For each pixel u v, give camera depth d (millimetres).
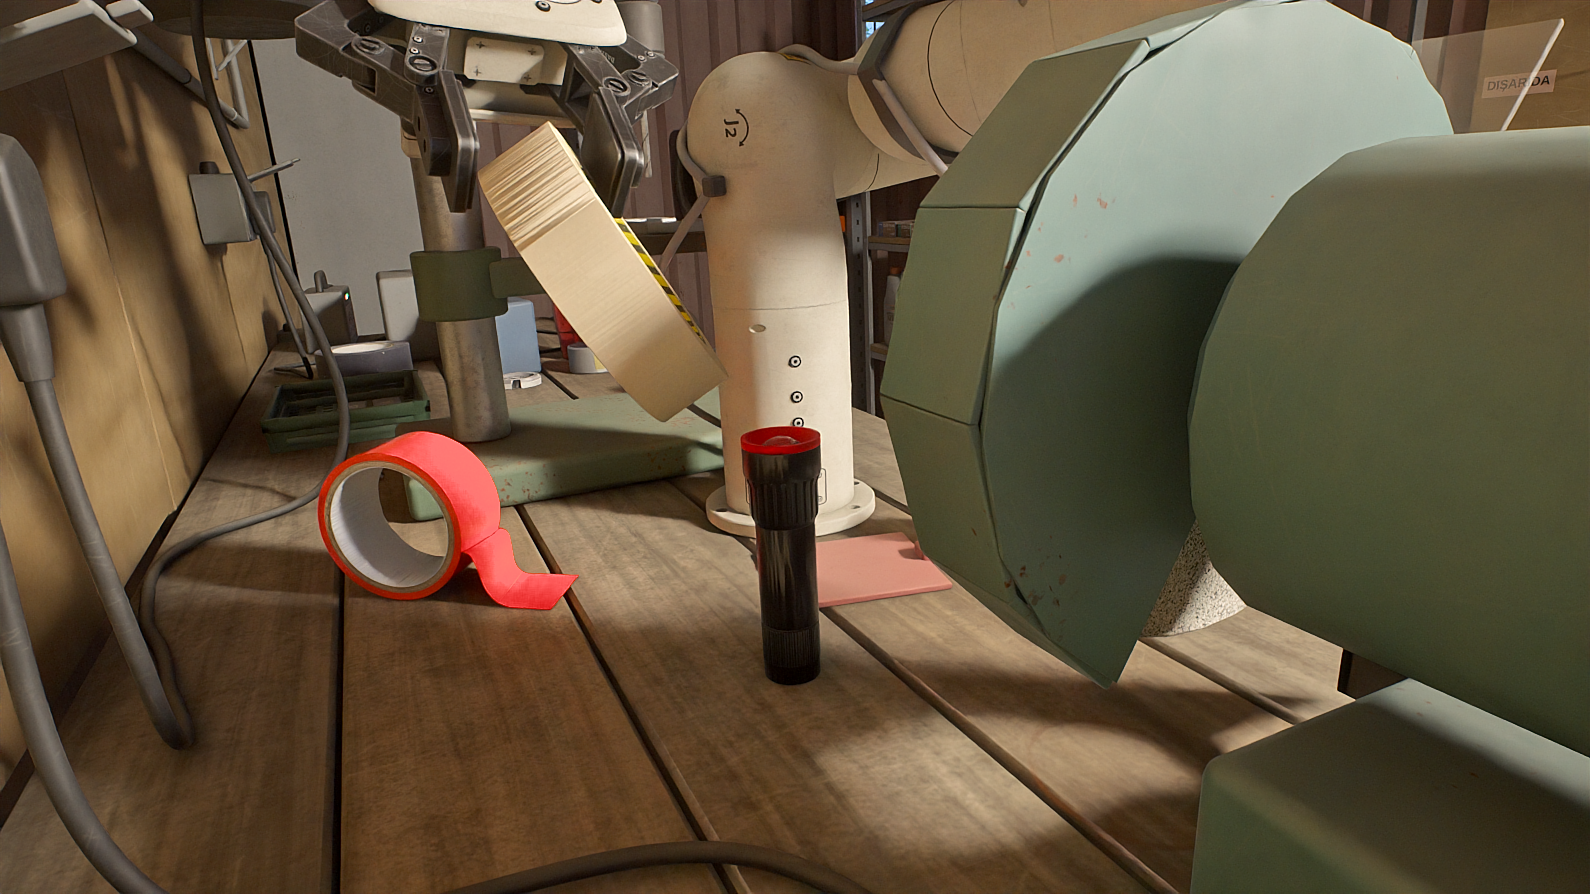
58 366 550
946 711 423
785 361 609
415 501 688
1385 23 2068
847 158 621
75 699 462
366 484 581
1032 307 253
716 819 353
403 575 574
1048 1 491
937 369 271
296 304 2451
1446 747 252
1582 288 169
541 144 302
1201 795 258
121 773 398
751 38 4210
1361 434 200
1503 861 210
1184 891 306
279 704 449
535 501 735
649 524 672
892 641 485
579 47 363
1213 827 253
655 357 307
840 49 4214
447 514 538
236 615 551
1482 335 181
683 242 726
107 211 723
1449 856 212
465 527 545
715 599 544
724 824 350
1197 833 261
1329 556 214
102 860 277
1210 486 241
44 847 353
